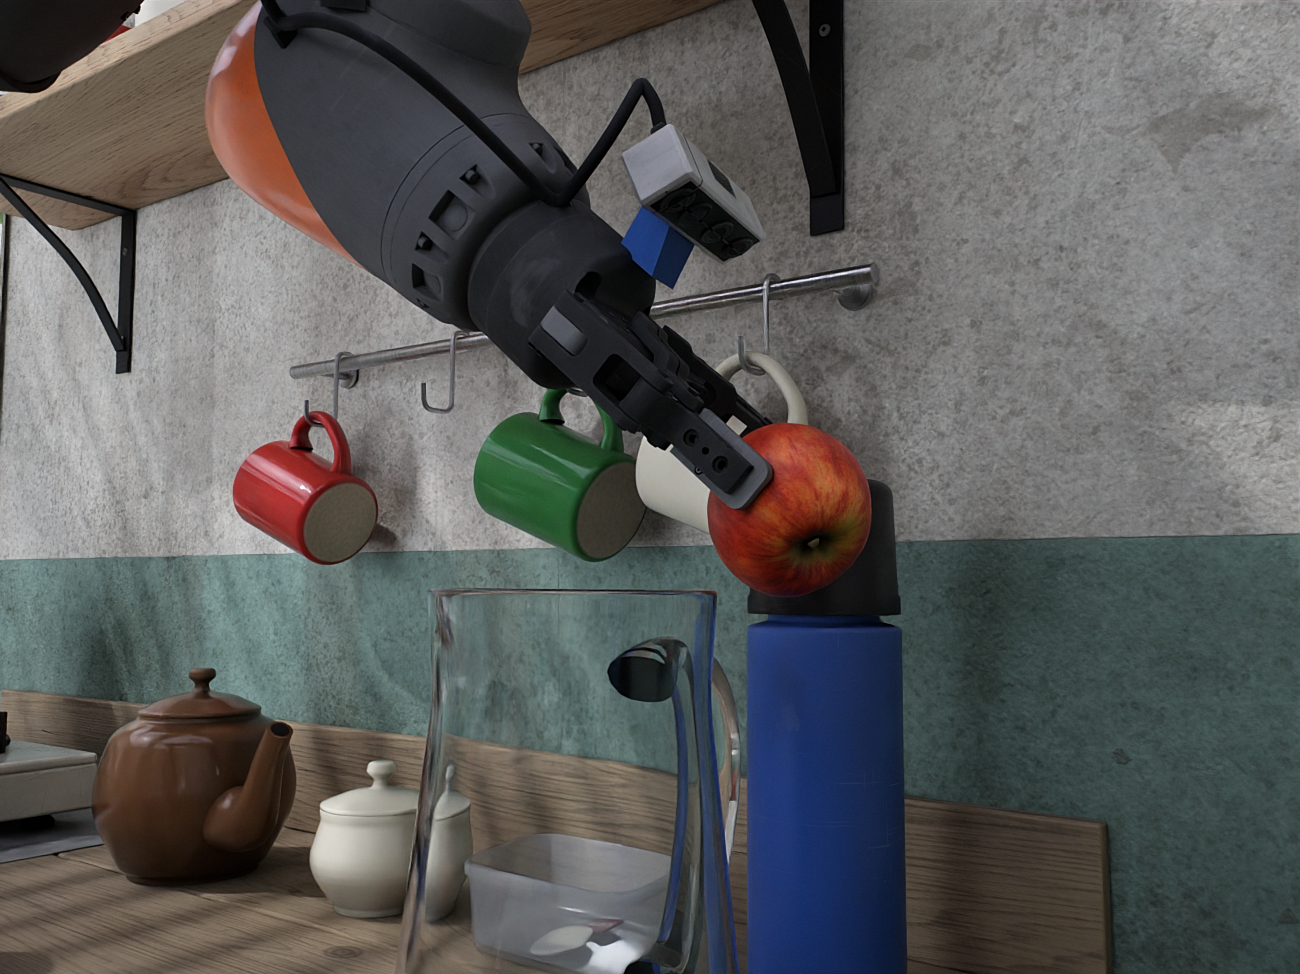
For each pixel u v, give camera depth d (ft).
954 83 2.302
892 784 1.773
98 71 3.040
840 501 1.432
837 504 1.431
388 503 3.238
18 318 4.654
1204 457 1.978
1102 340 2.093
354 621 3.290
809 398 2.448
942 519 2.251
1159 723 1.991
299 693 3.416
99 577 4.144
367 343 3.342
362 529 3.094
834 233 2.440
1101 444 2.081
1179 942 1.951
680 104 2.713
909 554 2.287
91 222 4.298
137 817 2.617
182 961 2.153
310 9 1.686
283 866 2.868
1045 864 2.032
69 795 3.301
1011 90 2.230
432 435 3.149
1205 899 1.932
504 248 1.622
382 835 2.407
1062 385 2.130
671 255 1.639
